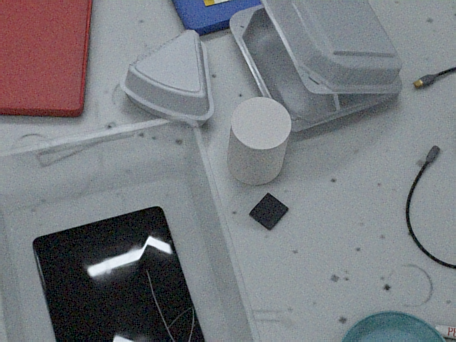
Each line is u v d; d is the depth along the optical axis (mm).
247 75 1328
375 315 1154
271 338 1157
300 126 1260
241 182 1252
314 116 1302
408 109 1318
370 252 1216
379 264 1210
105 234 1194
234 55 1342
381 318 1159
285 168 1265
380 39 1255
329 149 1282
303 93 1319
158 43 1344
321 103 1314
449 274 1209
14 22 1343
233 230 1219
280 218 1227
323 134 1292
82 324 1139
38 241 1185
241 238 1215
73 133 1270
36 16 1349
